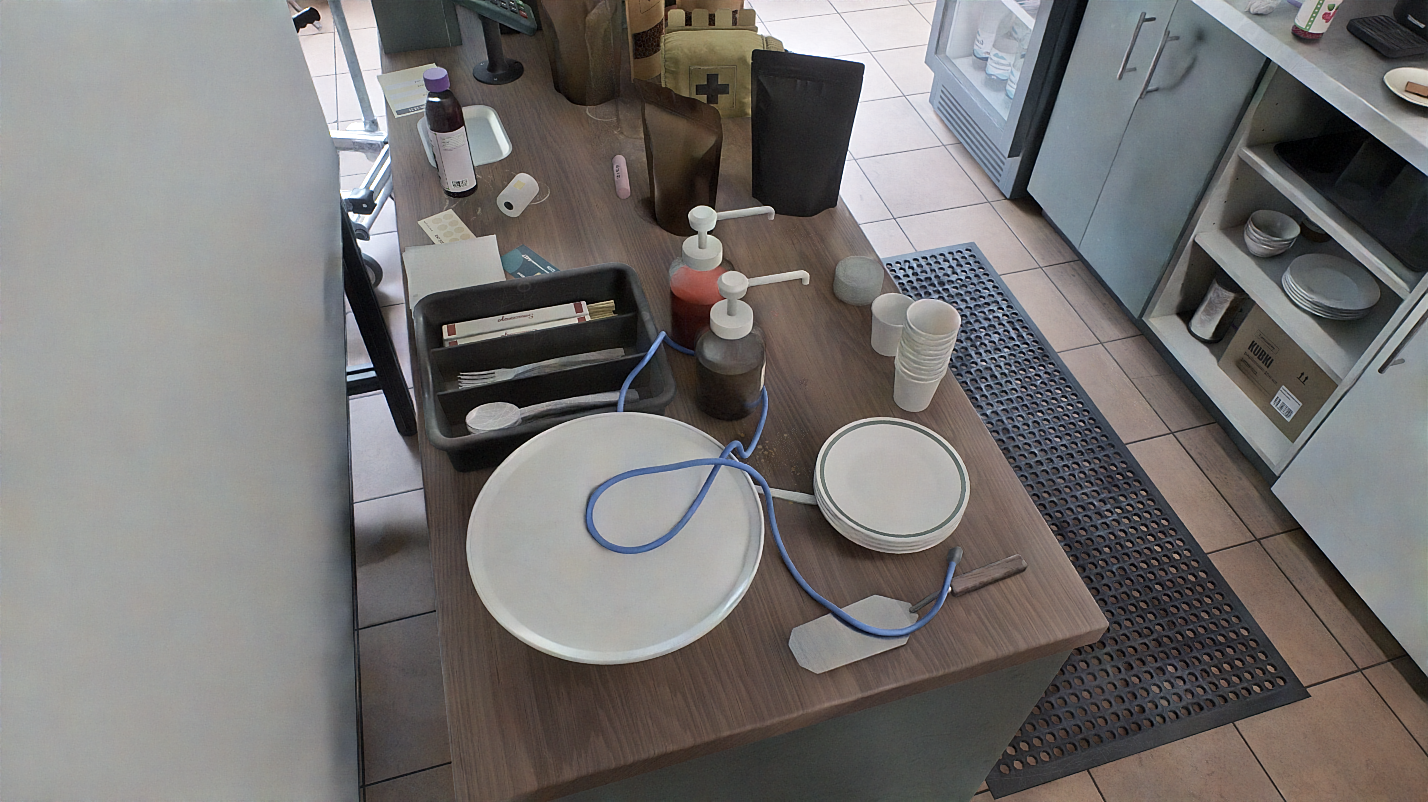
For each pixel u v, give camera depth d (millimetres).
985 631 931
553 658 901
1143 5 2189
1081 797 1718
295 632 869
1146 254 2355
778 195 1354
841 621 922
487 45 1584
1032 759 1764
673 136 1249
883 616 932
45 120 570
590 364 1081
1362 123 1688
